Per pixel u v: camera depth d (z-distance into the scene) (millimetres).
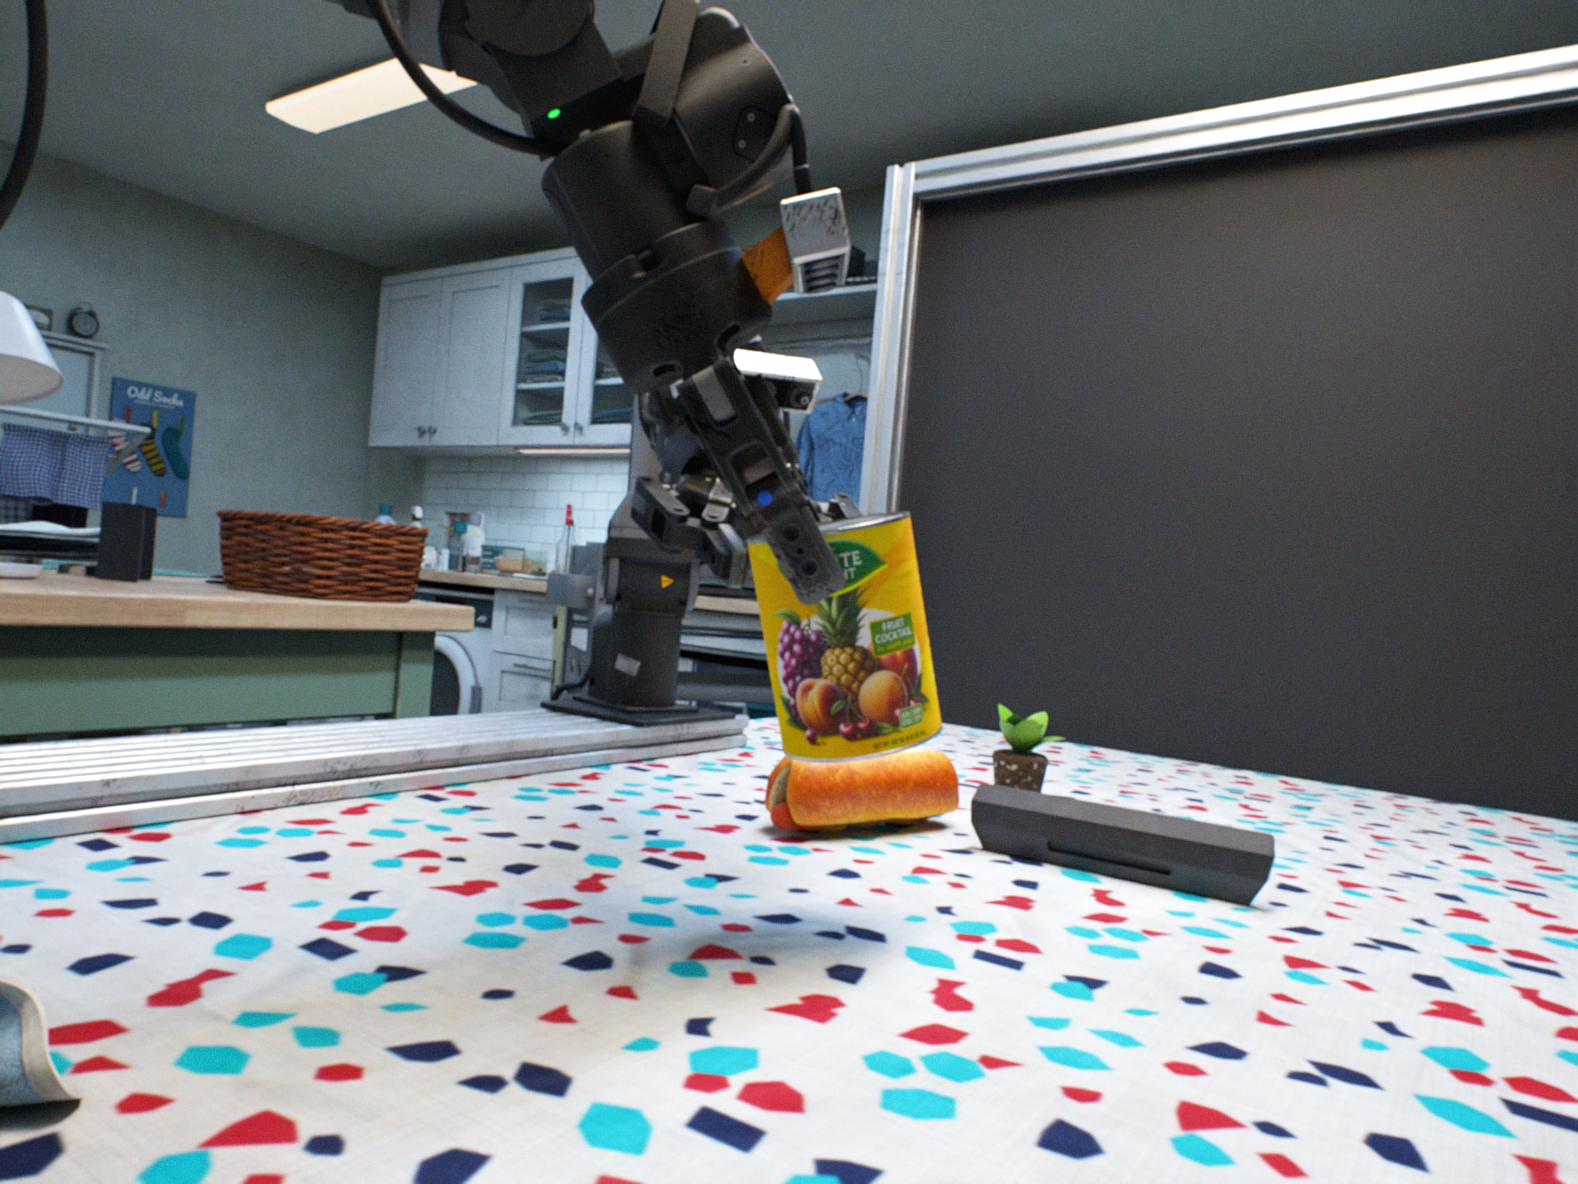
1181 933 534
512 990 393
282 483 5101
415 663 1637
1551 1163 327
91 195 4343
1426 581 1065
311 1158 274
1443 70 1041
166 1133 280
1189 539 1196
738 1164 288
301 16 2931
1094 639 1251
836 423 3746
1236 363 1175
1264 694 1145
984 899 566
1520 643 1019
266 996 370
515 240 4798
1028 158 1291
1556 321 1014
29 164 438
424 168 4002
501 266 4439
